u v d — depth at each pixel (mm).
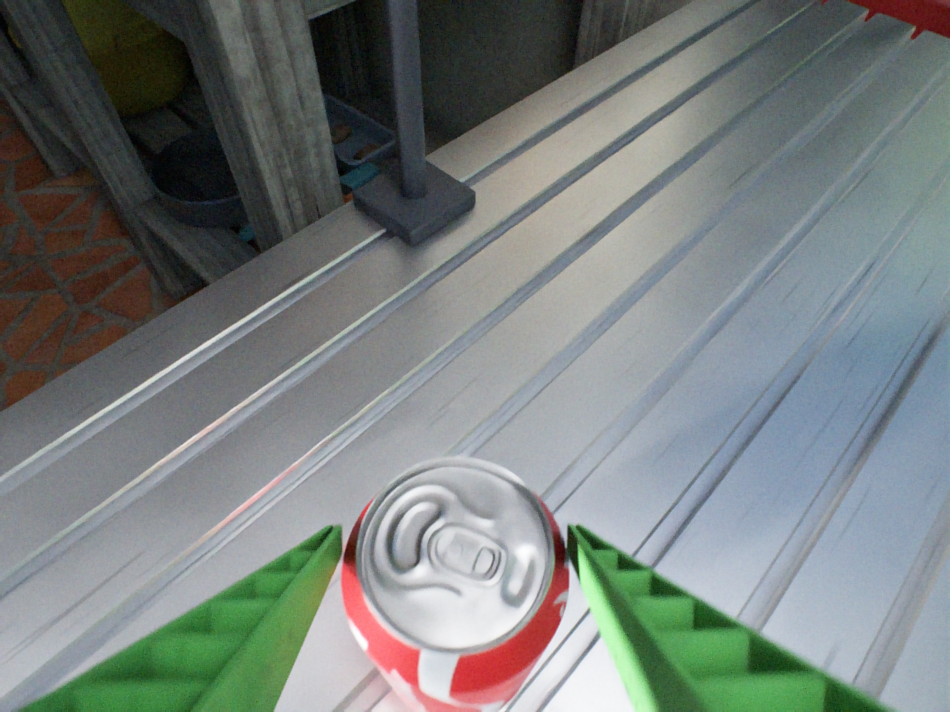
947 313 372
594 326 354
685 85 502
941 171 459
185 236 1044
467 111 1164
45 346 1207
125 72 1172
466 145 446
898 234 415
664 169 433
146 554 264
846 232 397
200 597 254
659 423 308
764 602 268
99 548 265
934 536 286
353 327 344
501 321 347
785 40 554
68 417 305
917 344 357
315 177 522
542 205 409
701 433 305
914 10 891
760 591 271
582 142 451
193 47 432
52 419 304
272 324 343
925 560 279
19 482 293
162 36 1176
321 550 141
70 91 903
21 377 1161
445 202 389
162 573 261
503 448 298
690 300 358
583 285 364
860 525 277
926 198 439
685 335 343
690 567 265
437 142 1215
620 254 381
